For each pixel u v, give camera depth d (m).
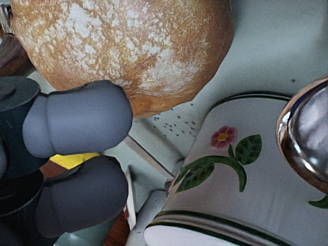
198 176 0.151
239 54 0.160
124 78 0.115
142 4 0.103
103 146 0.061
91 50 0.109
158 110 0.152
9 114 0.053
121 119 0.060
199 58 0.117
